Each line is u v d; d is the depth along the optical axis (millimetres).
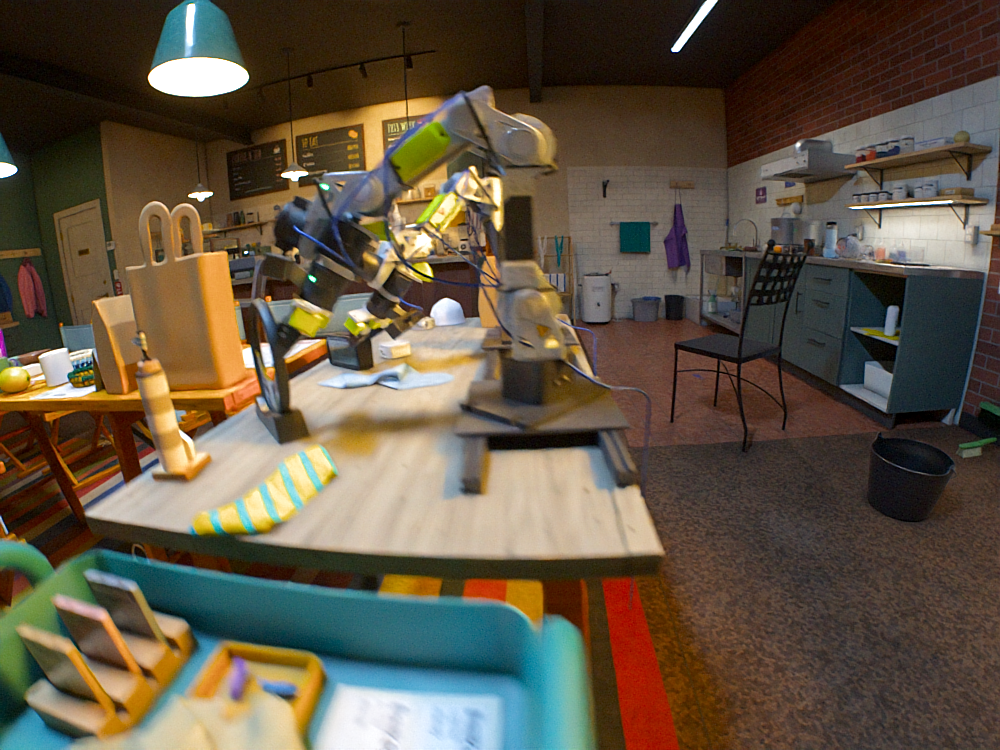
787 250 3136
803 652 898
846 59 2481
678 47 3482
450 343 1133
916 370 1894
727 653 947
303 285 533
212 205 5656
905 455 1445
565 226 5414
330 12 2761
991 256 1641
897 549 1165
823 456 1836
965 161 1704
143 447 2375
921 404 1943
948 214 1892
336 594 277
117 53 2535
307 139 5292
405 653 289
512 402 582
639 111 4893
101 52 2445
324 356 3860
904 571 1067
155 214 680
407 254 811
